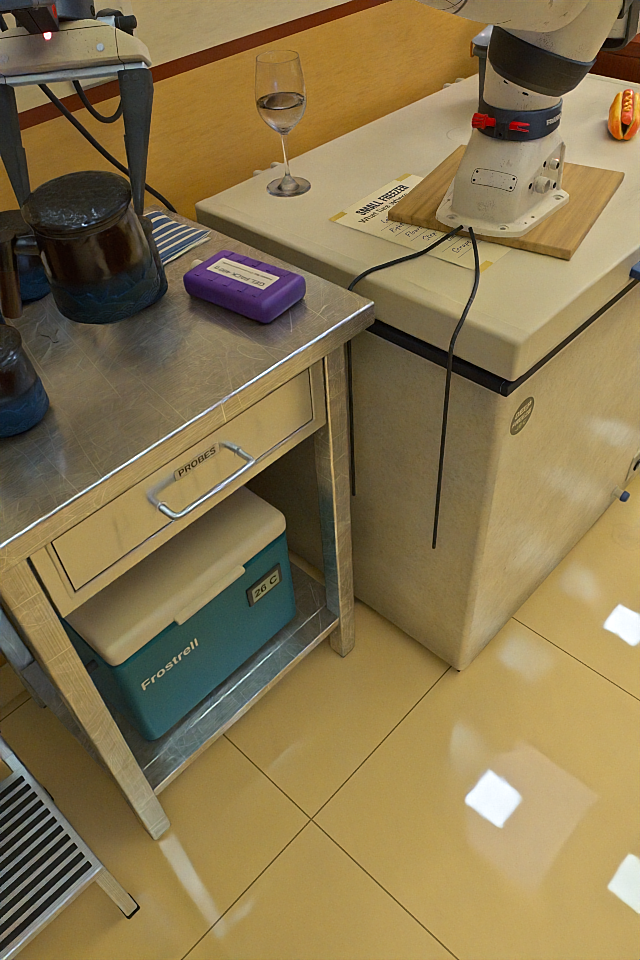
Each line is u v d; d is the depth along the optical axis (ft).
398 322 3.407
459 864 4.161
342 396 3.536
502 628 5.234
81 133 3.266
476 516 3.813
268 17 4.009
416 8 4.799
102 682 4.113
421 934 3.925
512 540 4.261
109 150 3.697
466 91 5.058
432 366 3.417
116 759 3.574
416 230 3.679
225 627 4.161
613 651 5.058
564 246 3.399
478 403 3.339
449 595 4.427
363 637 5.243
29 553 2.418
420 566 4.470
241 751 4.698
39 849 3.610
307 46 4.297
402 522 4.339
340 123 4.791
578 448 4.377
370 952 3.878
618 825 4.260
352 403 3.820
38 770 4.673
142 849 4.305
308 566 5.713
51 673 2.931
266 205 3.971
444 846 4.233
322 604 4.827
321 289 3.282
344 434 3.713
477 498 3.725
